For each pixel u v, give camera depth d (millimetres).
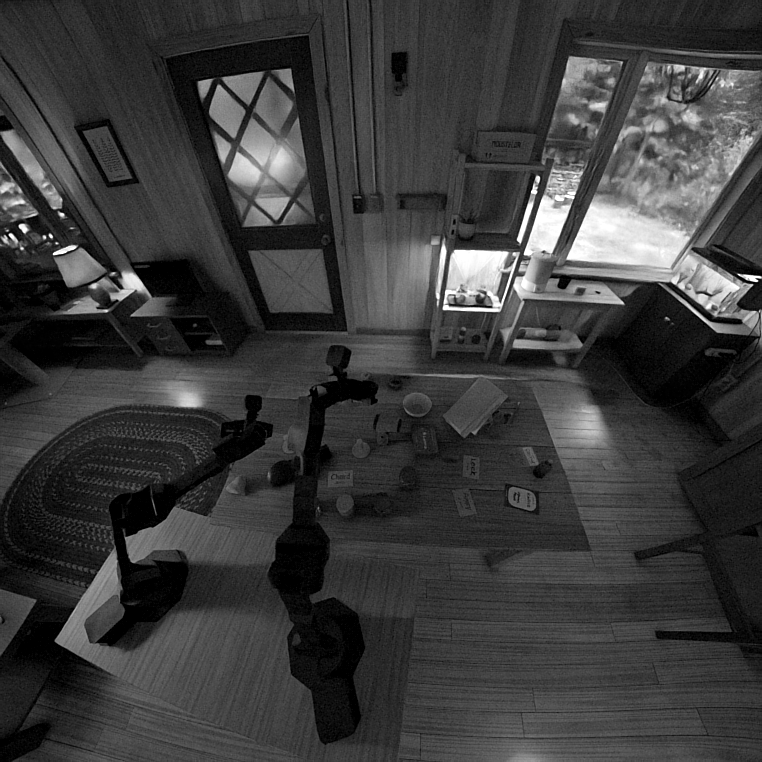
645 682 1001
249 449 692
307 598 455
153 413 2083
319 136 1571
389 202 1836
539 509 857
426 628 1194
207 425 1996
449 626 1196
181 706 579
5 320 2313
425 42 1220
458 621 1207
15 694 886
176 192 1834
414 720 978
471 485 920
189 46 1233
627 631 1131
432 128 1505
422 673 1082
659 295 1984
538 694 1011
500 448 1014
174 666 633
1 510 1523
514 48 1202
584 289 1867
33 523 1478
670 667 1023
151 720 949
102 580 762
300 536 489
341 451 1020
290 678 628
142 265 2049
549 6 1068
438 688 1046
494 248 1695
